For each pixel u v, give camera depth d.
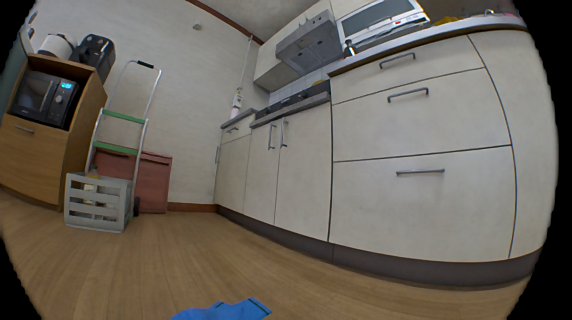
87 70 0.474
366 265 0.443
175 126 1.193
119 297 0.179
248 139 1.082
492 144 0.197
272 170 0.831
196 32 1.331
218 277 0.384
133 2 0.829
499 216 0.152
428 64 0.349
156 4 0.999
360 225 0.452
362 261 0.458
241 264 0.489
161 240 0.547
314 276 0.434
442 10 0.493
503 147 0.168
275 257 0.576
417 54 0.377
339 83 0.617
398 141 0.415
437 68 0.326
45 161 0.315
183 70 1.249
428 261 0.303
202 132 1.359
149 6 0.953
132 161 0.918
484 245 0.166
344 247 0.522
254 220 0.955
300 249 0.664
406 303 0.231
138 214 0.808
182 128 1.234
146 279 0.280
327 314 0.254
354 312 0.248
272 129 0.902
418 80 0.377
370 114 0.498
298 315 0.256
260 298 0.314
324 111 0.653
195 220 0.982
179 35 1.206
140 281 0.263
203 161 1.344
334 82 0.637
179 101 1.223
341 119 0.585
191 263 0.432
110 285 0.197
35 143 0.267
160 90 1.108
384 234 0.390
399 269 0.360
